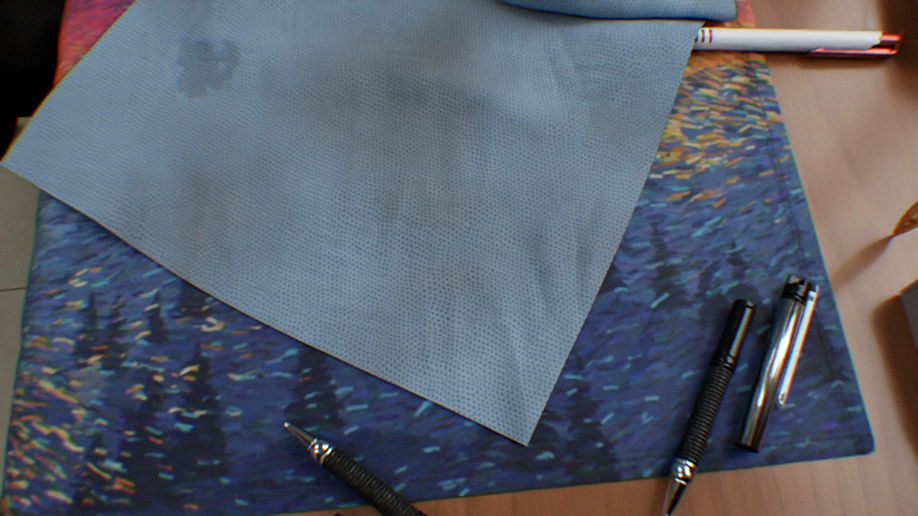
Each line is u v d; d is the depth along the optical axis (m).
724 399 0.306
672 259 0.330
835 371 0.310
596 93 0.359
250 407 0.311
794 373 0.310
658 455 0.299
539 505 0.294
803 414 0.304
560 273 0.328
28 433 0.306
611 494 0.295
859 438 0.300
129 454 0.305
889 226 0.334
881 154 0.348
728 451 0.299
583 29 0.369
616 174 0.345
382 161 0.350
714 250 0.331
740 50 0.366
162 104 0.366
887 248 0.330
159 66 0.374
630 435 0.303
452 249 0.333
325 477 0.299
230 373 0.316
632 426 0.304
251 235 0.337
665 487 0.295
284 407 0.310
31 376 0.315
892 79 0.363
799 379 0.309
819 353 0.313
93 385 0.315
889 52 0.361
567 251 0.332
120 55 0.377
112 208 0.338
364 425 0.307
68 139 0.356
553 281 0.326
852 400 0.305
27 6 0.744
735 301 0.314
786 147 0.350
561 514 0.293
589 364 0.314
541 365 0.313
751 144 0.351
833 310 0.320
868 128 0.353
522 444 0.302
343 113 0.360
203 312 0.327
